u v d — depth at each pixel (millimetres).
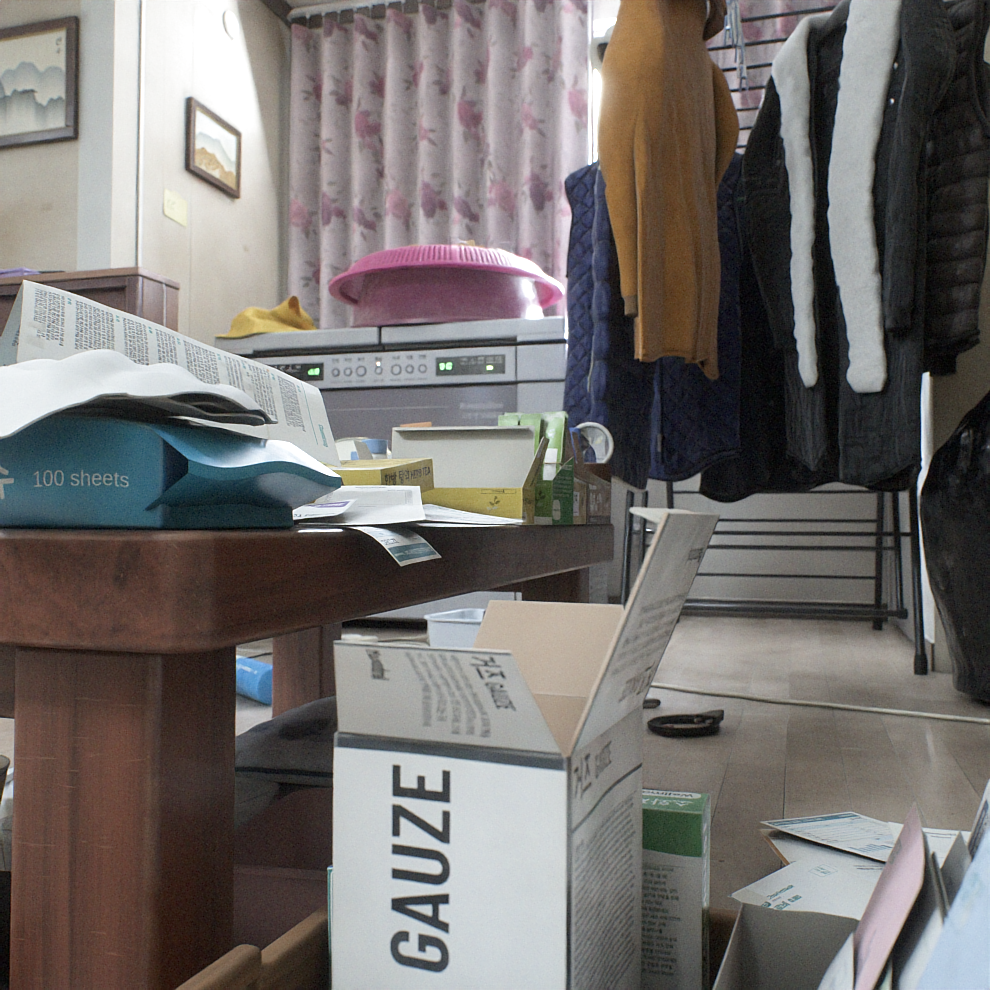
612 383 1924
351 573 574
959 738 1489
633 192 1756
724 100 2067
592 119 3459
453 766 342
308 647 1468
